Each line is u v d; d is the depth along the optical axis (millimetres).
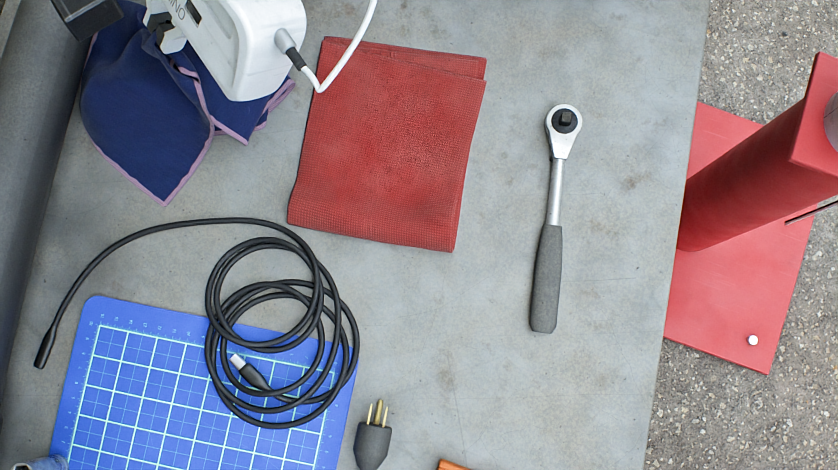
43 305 656
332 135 675
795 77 1508
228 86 518
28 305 656
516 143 680
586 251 664
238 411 634
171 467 631
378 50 685
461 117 675
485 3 701
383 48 690
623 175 675
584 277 660
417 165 670
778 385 1410
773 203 1027
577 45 695
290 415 638
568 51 694
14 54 609
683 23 698
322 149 670
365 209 655
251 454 633
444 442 638
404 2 701
